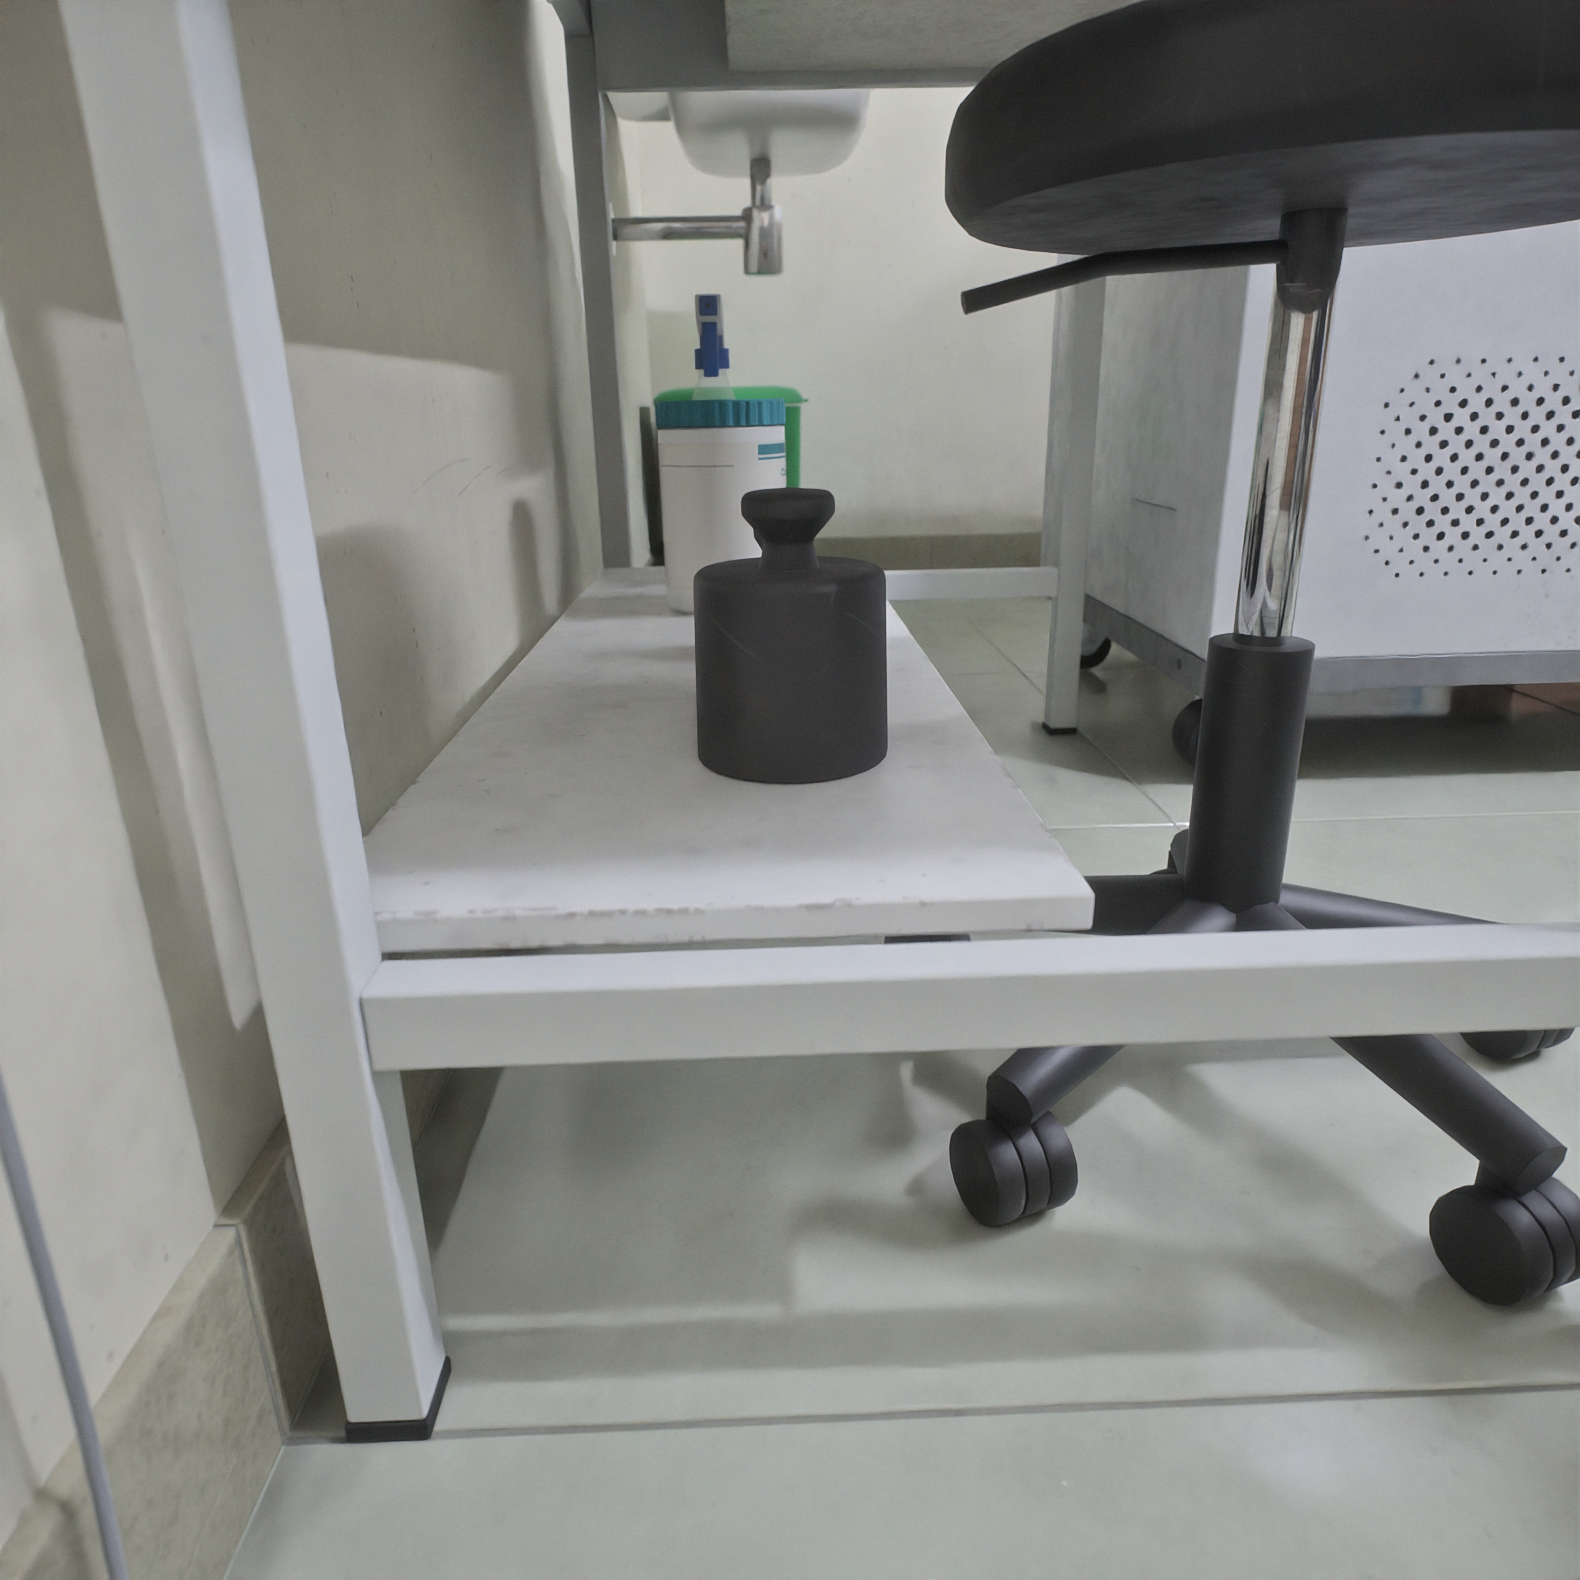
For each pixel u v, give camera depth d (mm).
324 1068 362
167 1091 359
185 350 289
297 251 484
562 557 1130
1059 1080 506
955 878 397
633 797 486
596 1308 475
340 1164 375
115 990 332
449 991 358
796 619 473
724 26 1008
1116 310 1237
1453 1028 374
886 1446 410
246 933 417
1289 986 366
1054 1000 365
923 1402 427
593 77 1037
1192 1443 408
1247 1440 409
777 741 491
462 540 744
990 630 1850
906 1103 609
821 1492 393
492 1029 363
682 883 398
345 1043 359
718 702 500
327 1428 421
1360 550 988
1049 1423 417
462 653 735
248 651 316
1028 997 365
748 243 1574
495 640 829
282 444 313
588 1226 522
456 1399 432
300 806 332
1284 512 521
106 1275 323
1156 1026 370
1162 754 1190
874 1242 508
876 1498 390
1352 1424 414
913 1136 581
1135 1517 382
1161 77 368
